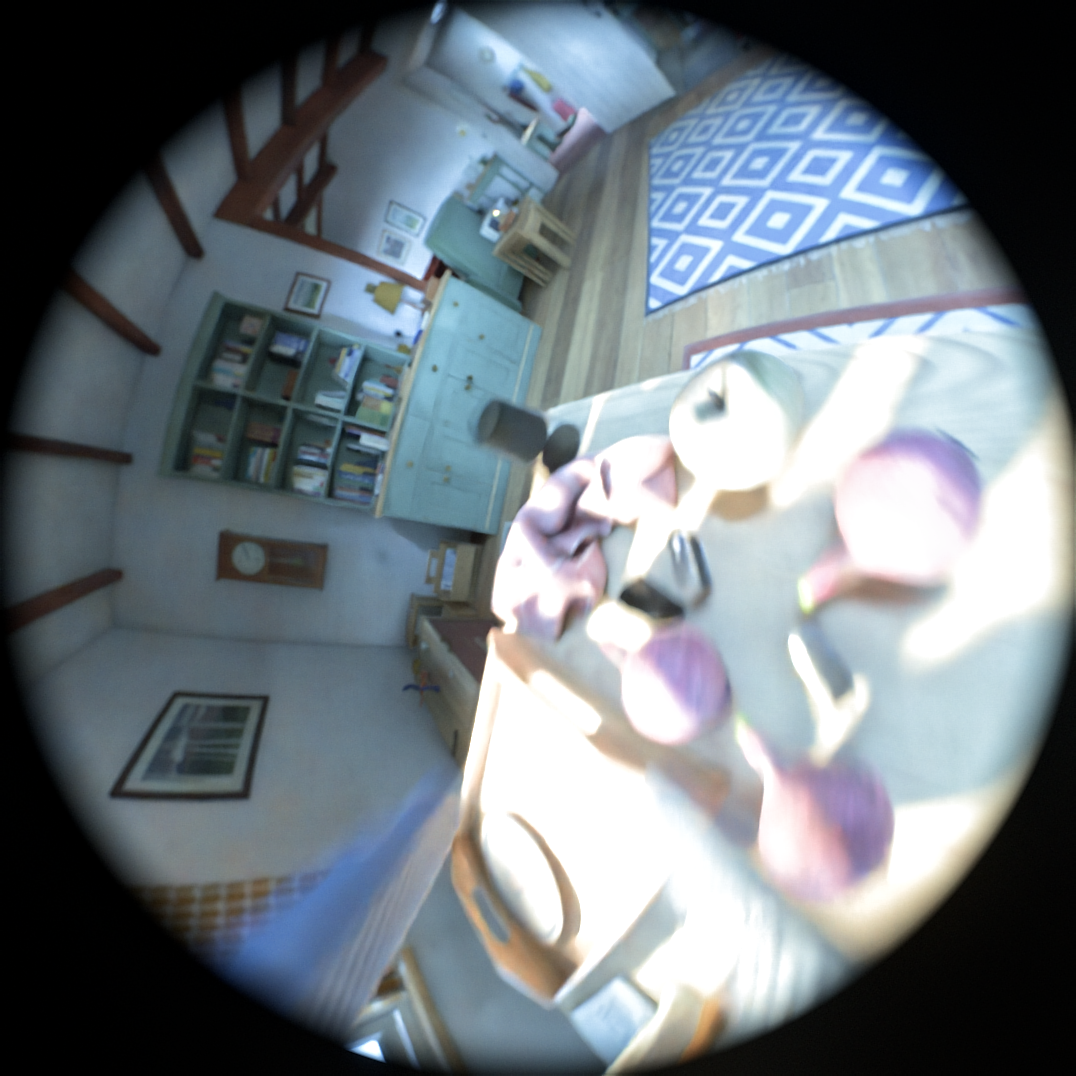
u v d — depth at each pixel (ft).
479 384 5.853
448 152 6.698
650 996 0.406
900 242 1.282
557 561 0.902
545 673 0.948
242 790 1.974
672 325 3.609
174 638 3.724
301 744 3.028
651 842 0.598
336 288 4.840
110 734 1.539
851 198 1.517
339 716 3.852
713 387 0.516
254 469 4.241
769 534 0.578
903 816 0.244
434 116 5.254
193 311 3.256
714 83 2.570
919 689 0.296
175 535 3.809
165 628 3.733
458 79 6.553
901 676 0.326
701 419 0.525
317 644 5.740
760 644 0.556
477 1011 0.862
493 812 1.187
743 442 0.469
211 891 0.863
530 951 0.723
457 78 6.498
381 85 3.928
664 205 3.742
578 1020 0.489
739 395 0.442
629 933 0.553
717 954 0.335
